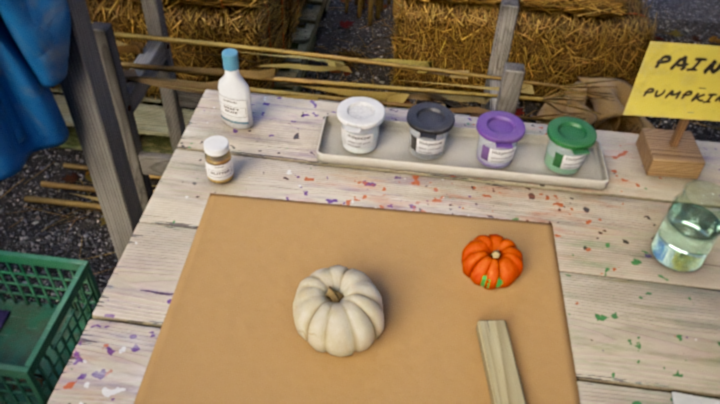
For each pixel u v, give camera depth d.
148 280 0.980
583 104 2.356
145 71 1.789
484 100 1.742
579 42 2.377
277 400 0.851
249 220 1.073
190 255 1.016
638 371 0.901
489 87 1.785
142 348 0.898
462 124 1.272
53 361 1.703
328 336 0.855
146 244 1.029
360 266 1.013
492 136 1.125
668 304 0.984
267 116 1.268
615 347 0.927
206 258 1.013
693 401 0.870
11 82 1.196
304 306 0.872
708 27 3.080
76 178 2.203
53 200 2.083
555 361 0.906
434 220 1.087
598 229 1.088
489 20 2.366
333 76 2.683
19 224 2.058
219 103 1.291
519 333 0.937
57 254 1.975
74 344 1.676
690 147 1.187
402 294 0.978
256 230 1.058
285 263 1.012
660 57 1.065
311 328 0.861
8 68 1.170
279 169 1.163
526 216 1.103
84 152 1.418
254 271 0.999
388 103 1.649
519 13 2.376
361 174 1.161
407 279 0.998
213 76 1.775
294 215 1.084
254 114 1.271
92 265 1.948
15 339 1.745
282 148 1.203
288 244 1.039
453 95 1.753
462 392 0.868
